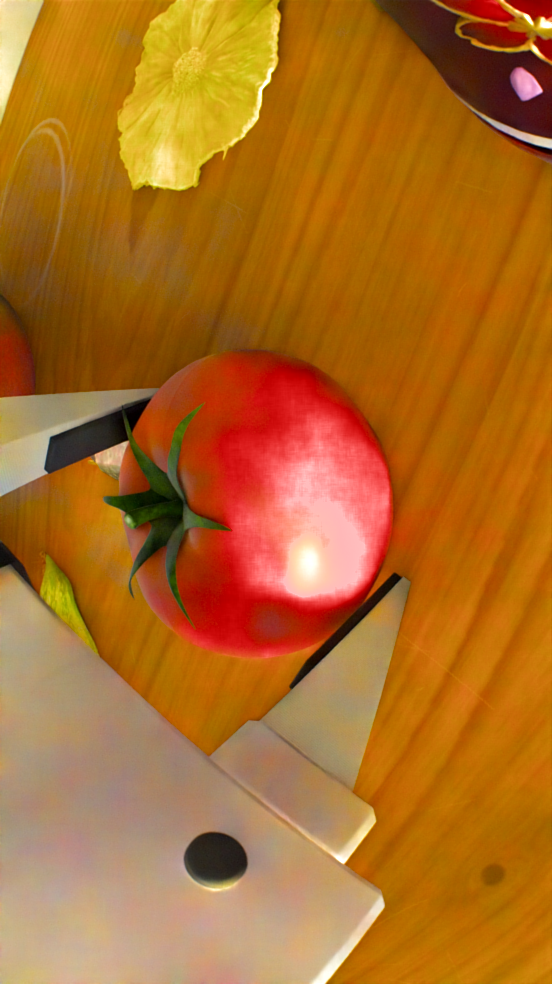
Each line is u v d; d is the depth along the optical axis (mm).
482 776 128
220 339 177
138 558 127
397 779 146
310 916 56
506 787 124
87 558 247
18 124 280
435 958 139
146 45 189
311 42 141
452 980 134
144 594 131
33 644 70
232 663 187
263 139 157
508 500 120
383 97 129
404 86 124
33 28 272
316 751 88
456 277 123
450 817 135
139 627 223
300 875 60
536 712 118
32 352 270
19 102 280
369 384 142
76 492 248
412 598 139
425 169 124
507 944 122
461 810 132
